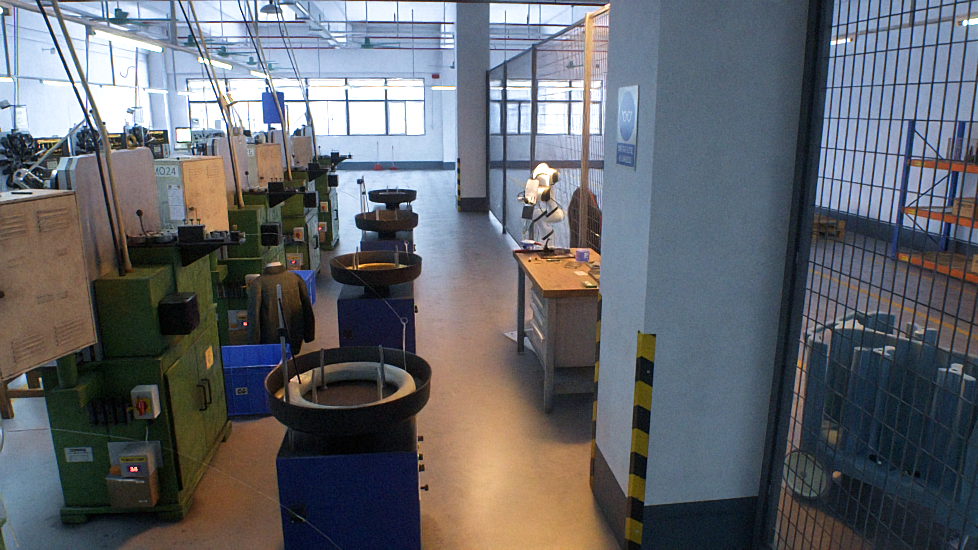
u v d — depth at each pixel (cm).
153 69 1998.7
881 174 977.3
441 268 790.2
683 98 228.3
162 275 289.6
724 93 229.7
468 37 1180.5
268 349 432.8
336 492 235.7
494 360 495.8
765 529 261.6
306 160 829.4
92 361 276.7
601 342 303.1
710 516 269.5
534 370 476.6
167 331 286.8
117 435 284.4
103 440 284.2
